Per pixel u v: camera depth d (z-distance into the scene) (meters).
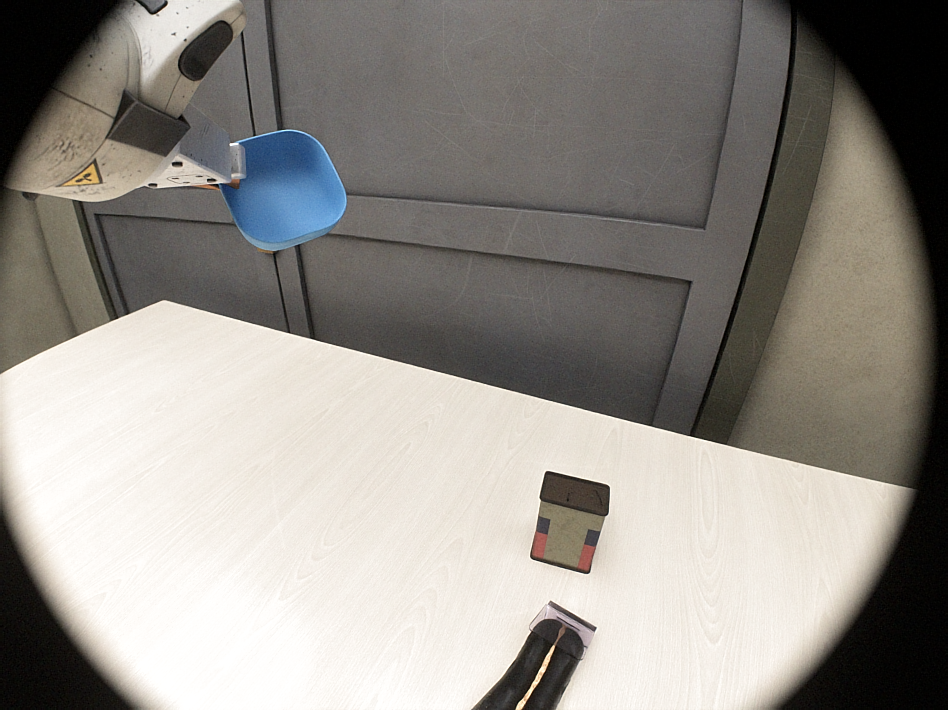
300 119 0.703
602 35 0.475
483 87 0.562
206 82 0.750
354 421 0.564
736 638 0.306
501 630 0.326
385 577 0.367
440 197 0.661
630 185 0.540
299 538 0.401
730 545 0.388
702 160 0.491
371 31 0.586
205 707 0.260
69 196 0.166
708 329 0.563
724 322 0.550
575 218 0.576
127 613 0.317
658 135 0.500
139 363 0.694
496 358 0.750
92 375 0.657
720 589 0.347
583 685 0.286
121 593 0.333
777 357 0.575
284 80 0.681
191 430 0.541
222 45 0.176
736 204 0.484
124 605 0.323
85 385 0.629
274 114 0.703
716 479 0.468
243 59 0.680
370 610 0.339
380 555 0.387
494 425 0.558
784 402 0.596
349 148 0.689
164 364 0.692
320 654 0.305
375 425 0.557
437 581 0.365
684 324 0.574
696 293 0.550
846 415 0.560
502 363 0.749
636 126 0.506
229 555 0.380
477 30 0.530
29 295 1.429
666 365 0.625
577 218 0.575
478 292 0.707
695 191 0.510
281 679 0.286
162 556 0.372
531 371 0.731
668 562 0.376
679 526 0.412
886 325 0.488
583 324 0.653
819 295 0.516
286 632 0.319
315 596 0.349
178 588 0.345
